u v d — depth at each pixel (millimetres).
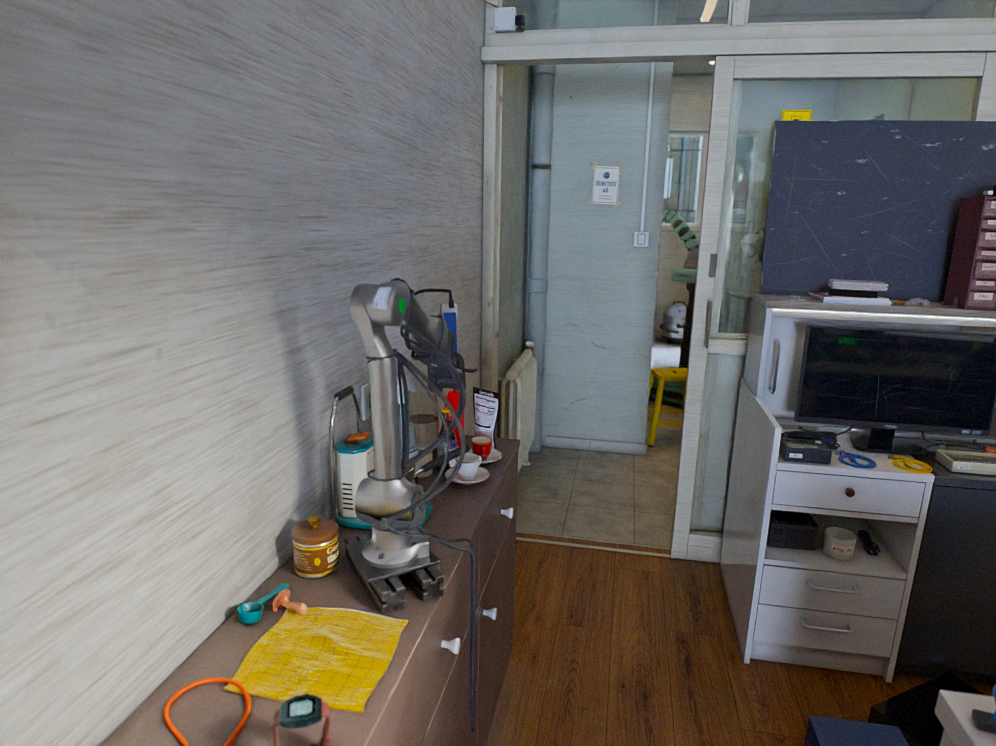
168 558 871
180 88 833
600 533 2927
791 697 1923
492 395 1738
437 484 1535
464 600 1282
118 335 759
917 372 1966
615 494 3346
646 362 3791
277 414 1131
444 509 1405
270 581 1115
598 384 3882
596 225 3666
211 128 901
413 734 985
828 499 1894
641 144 3515
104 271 732
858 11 4806
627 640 2181
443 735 1180
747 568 2123
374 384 1023
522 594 2441
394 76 1564
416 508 1075
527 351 3476
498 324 2866
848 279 2252
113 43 719
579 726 1803
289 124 1105
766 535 1959
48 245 657
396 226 1648
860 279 2244
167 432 854
